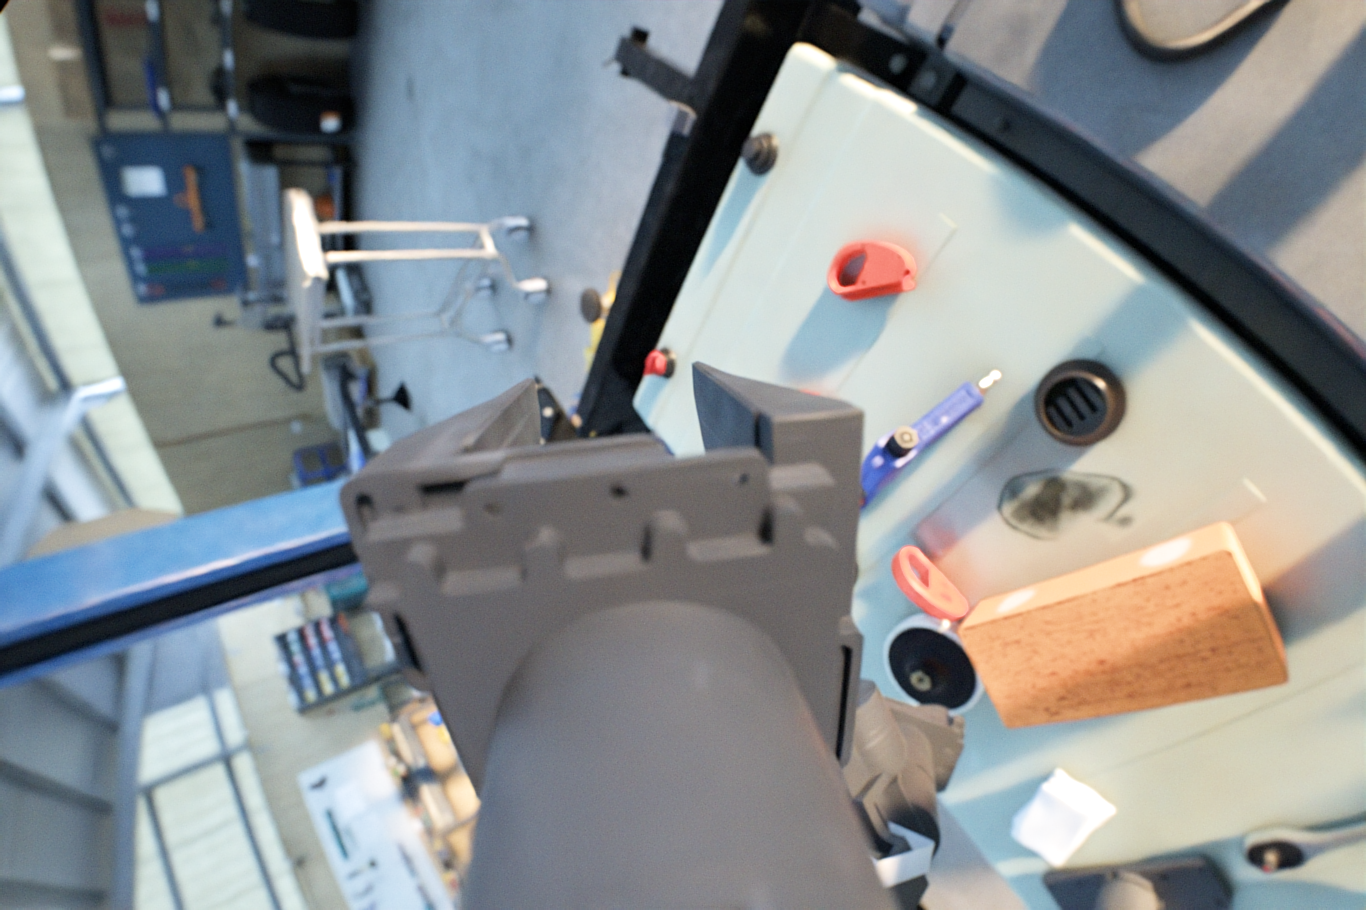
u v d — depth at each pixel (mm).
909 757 352
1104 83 345
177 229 3755
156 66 2564
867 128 504
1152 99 326
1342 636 315
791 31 587
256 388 5388
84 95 2441
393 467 88
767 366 683
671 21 1310
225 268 4214
